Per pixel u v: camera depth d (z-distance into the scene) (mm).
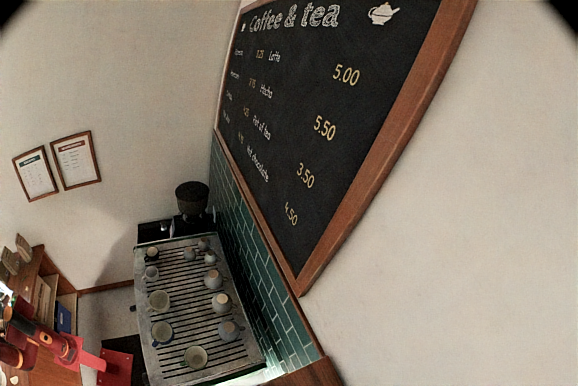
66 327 1205
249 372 696
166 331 689
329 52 265
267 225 610
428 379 240
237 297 882
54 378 700
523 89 68
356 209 306
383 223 295
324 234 386
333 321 447
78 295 1565
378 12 152
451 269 208
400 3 117
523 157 102
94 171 933
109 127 805
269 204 592
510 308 137
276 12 343
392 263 292
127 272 1794
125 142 939
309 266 449
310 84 334
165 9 429
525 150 97
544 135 70
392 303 300
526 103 73
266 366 735
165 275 838
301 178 432
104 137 829
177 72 779
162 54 648
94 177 961
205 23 601
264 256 714
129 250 1607
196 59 765
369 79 225
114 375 1312
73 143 708
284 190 504
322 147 354
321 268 428
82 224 1140
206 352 643
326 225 390
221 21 624
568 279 70
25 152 476
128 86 691
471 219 176
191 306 793
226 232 1175
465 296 192
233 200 943
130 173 1115
